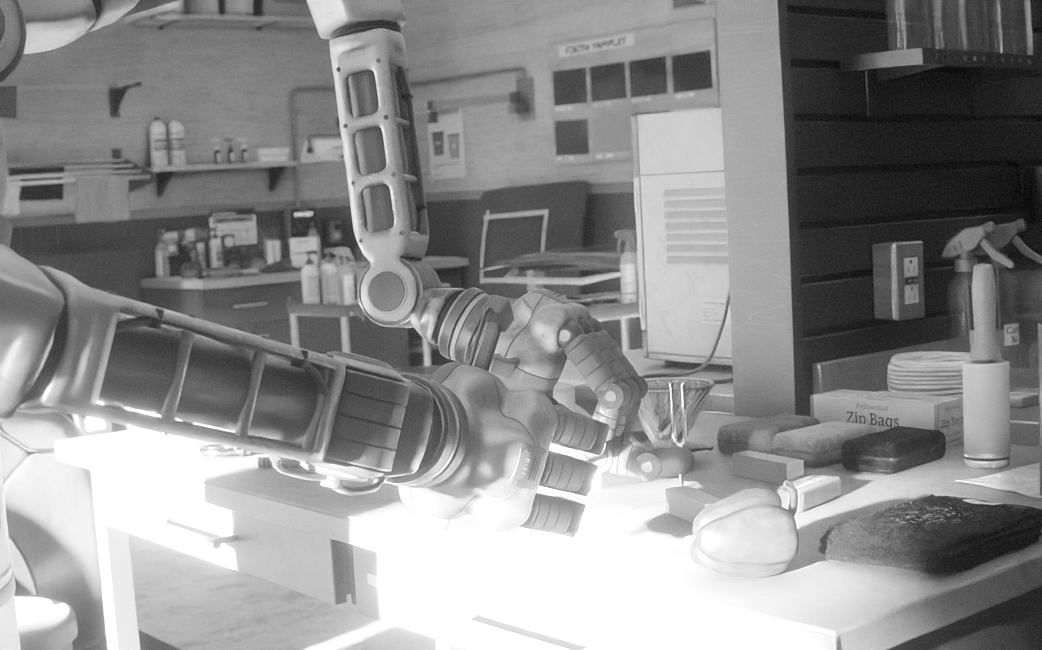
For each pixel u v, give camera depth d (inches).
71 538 136.92
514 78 285.89
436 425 44.61
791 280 83.13
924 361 83.66
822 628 44.46
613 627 54.15
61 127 274.19
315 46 307.59
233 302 270.75
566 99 273.99
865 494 62.89
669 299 103.44
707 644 50.45
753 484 66.57
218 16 282.68
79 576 137.96
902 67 85.84
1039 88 98.72
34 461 134.08
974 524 50.49
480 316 65.10
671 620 49.34
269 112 301.51
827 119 85.56
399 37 67.89
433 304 65.81
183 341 35.91
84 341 32.77
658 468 63.48
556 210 273.48
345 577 69.51
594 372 62.78
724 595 48.83
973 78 93.57
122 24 280.95
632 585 50.93
